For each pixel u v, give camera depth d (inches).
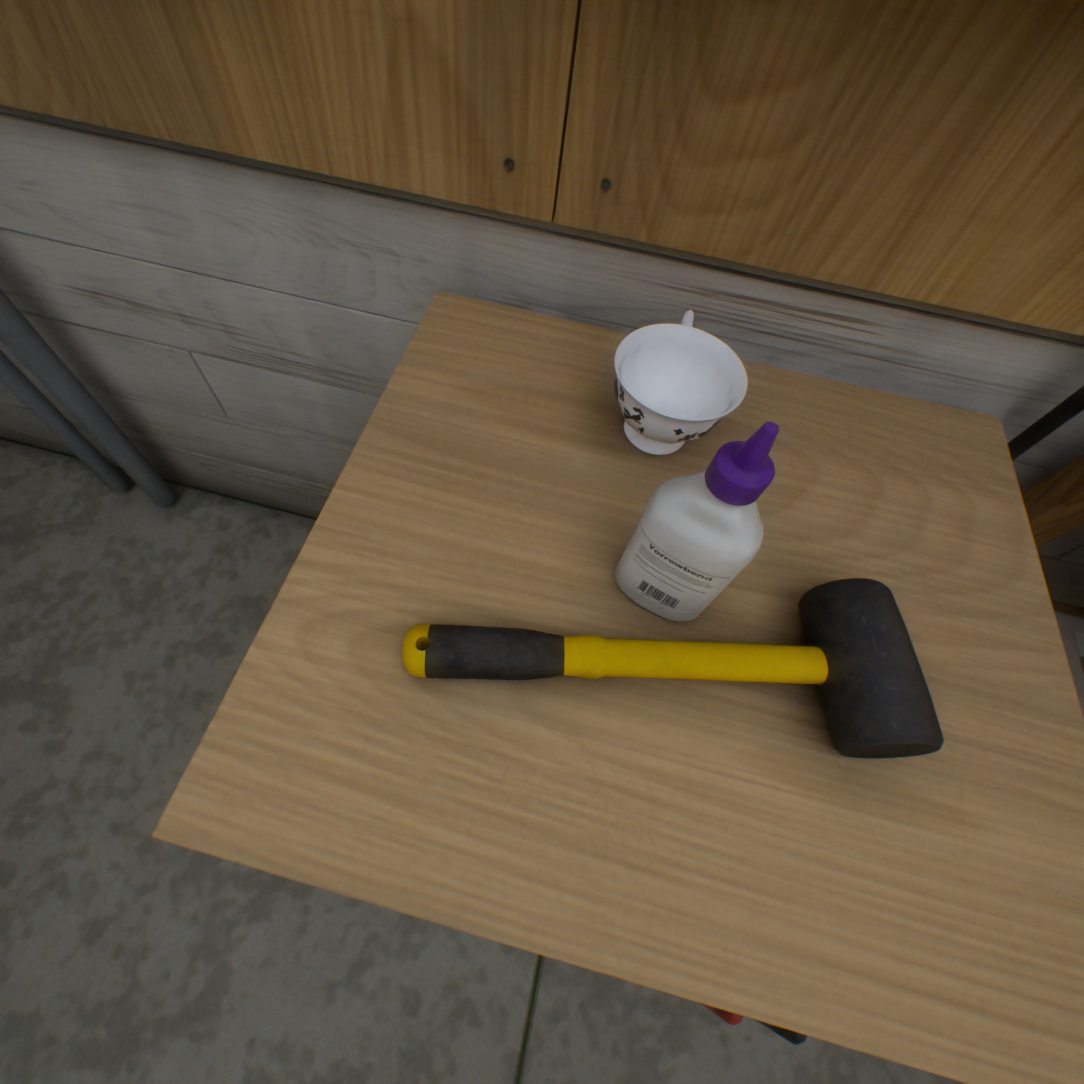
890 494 17.65
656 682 14.01
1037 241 15.52
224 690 37.25
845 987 11.11
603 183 16.99
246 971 29.92
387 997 29.78
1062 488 20.85
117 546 42.04
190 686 37.23
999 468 18.55
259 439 36.37
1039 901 12.12
